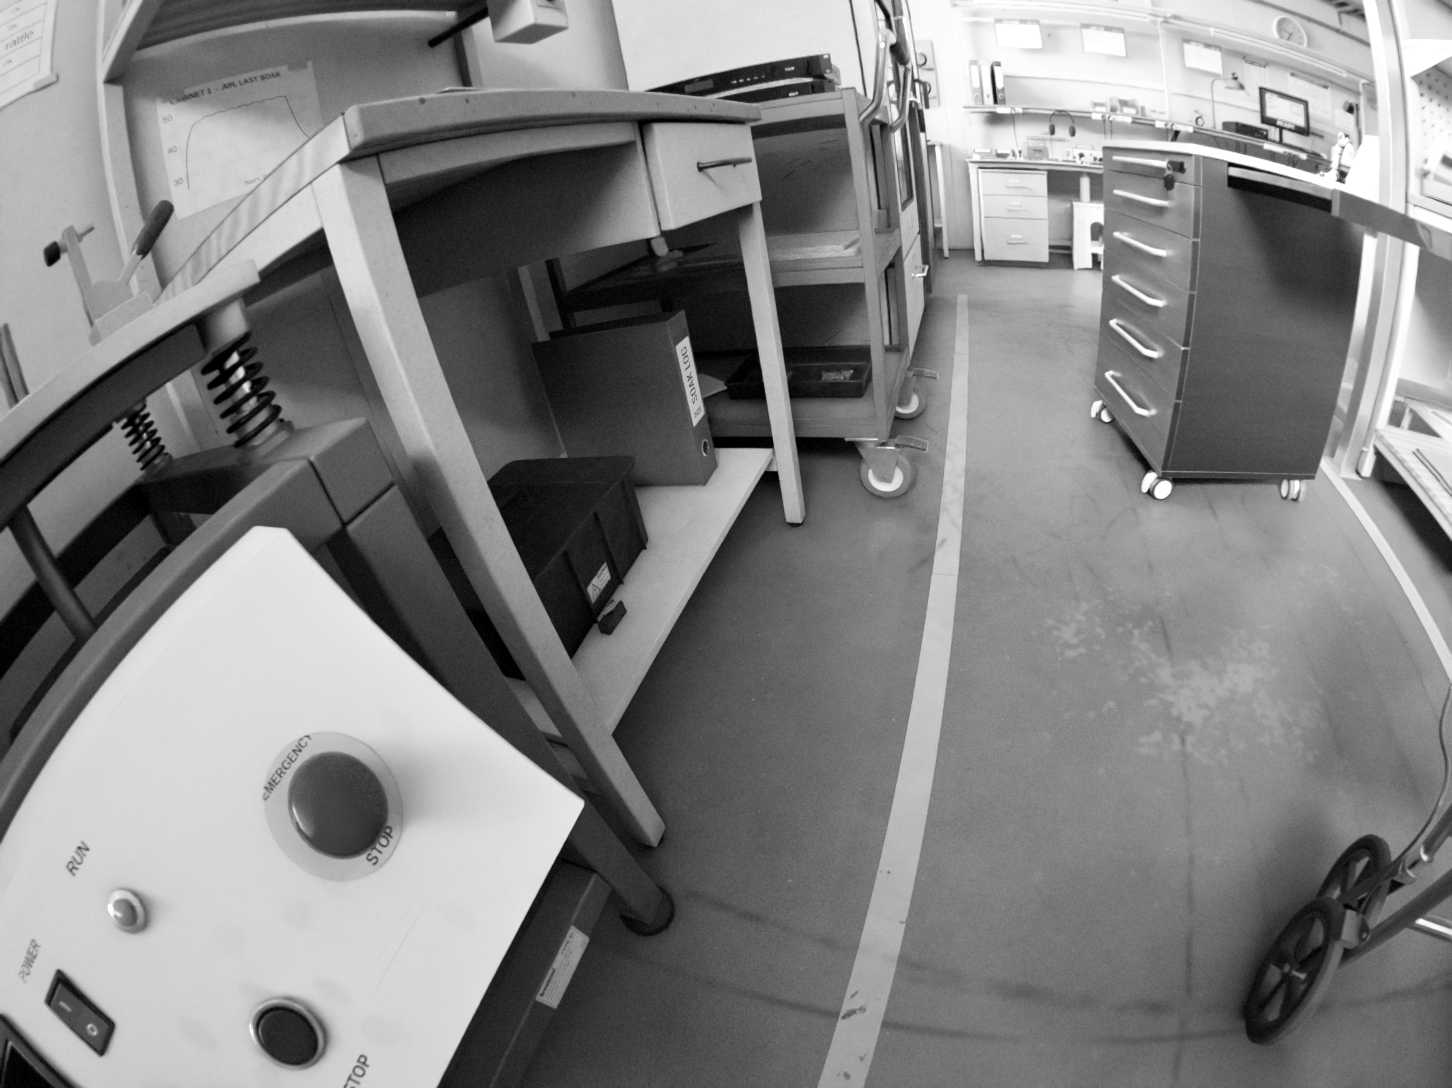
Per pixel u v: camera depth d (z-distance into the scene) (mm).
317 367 747
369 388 857
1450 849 363
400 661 222
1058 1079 408
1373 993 295
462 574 714
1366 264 930
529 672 520
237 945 121
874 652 971
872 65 1135
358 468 272
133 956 83
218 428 591
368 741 198
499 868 215
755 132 1038
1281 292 794
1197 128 2397
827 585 1124
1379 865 324
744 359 1649
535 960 441
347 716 195
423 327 346
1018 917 581
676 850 734
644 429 1053
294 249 301
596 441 1096
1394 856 421
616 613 819
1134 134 2829
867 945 594
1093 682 833
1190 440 1045
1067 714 799
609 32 1247
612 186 589
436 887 192
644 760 863
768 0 1068
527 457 1288
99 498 412
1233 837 567
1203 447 1046
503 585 453
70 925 65
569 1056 506
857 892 652
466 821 214
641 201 594
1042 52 2694
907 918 613
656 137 552
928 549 1162
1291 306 803
